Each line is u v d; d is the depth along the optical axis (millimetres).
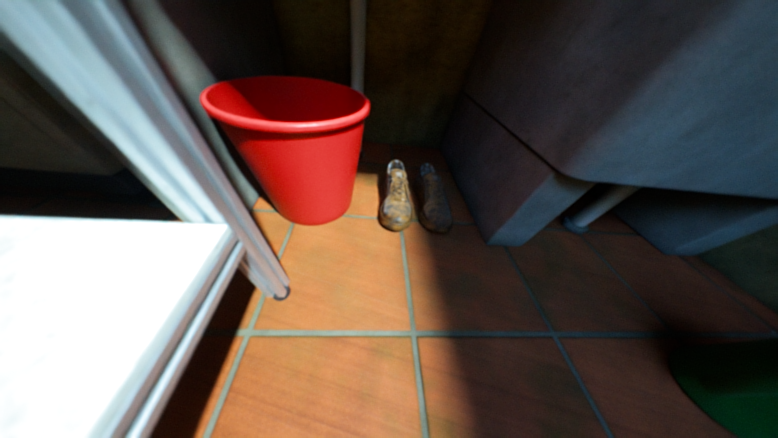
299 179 354
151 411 123
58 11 81
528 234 476
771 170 300
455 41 615
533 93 384
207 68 341
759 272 494
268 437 245
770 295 479
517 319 386
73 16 84
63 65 95
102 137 276
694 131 250
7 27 84
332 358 308
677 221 547
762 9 169
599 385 325
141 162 134
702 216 507
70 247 154
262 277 279
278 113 468
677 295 474
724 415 297
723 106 228
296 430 251
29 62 212
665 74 215
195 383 271
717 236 497
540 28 375
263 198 538
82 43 88
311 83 455
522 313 396
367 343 328
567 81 318
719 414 301
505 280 446
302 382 284
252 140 290
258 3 477
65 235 160
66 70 96
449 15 572
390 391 288
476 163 577
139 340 119
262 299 358
